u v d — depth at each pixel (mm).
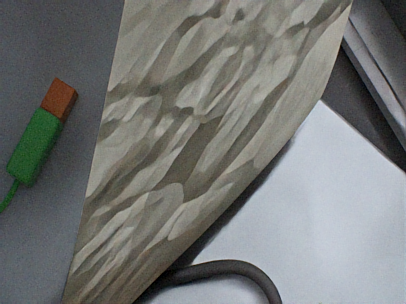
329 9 506
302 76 526
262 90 482
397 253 615
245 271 599
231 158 504
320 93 580
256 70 458
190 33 364
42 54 651
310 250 618
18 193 633
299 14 469
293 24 469
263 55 455
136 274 511
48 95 631
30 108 644
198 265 605
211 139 461
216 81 421
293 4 453
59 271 622
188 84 395
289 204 624
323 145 631
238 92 454
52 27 655
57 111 628
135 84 347
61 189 633
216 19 379
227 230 623
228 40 405
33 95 646
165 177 442
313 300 612
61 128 635
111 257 454
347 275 614
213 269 602
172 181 453
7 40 654
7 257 626
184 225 516
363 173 626
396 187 623
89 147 637
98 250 432
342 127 633
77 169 635
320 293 612
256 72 460
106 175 380
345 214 621
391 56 1419
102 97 644
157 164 422
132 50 327
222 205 553
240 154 513
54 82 632
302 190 626
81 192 632
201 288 616
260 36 437
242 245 620
